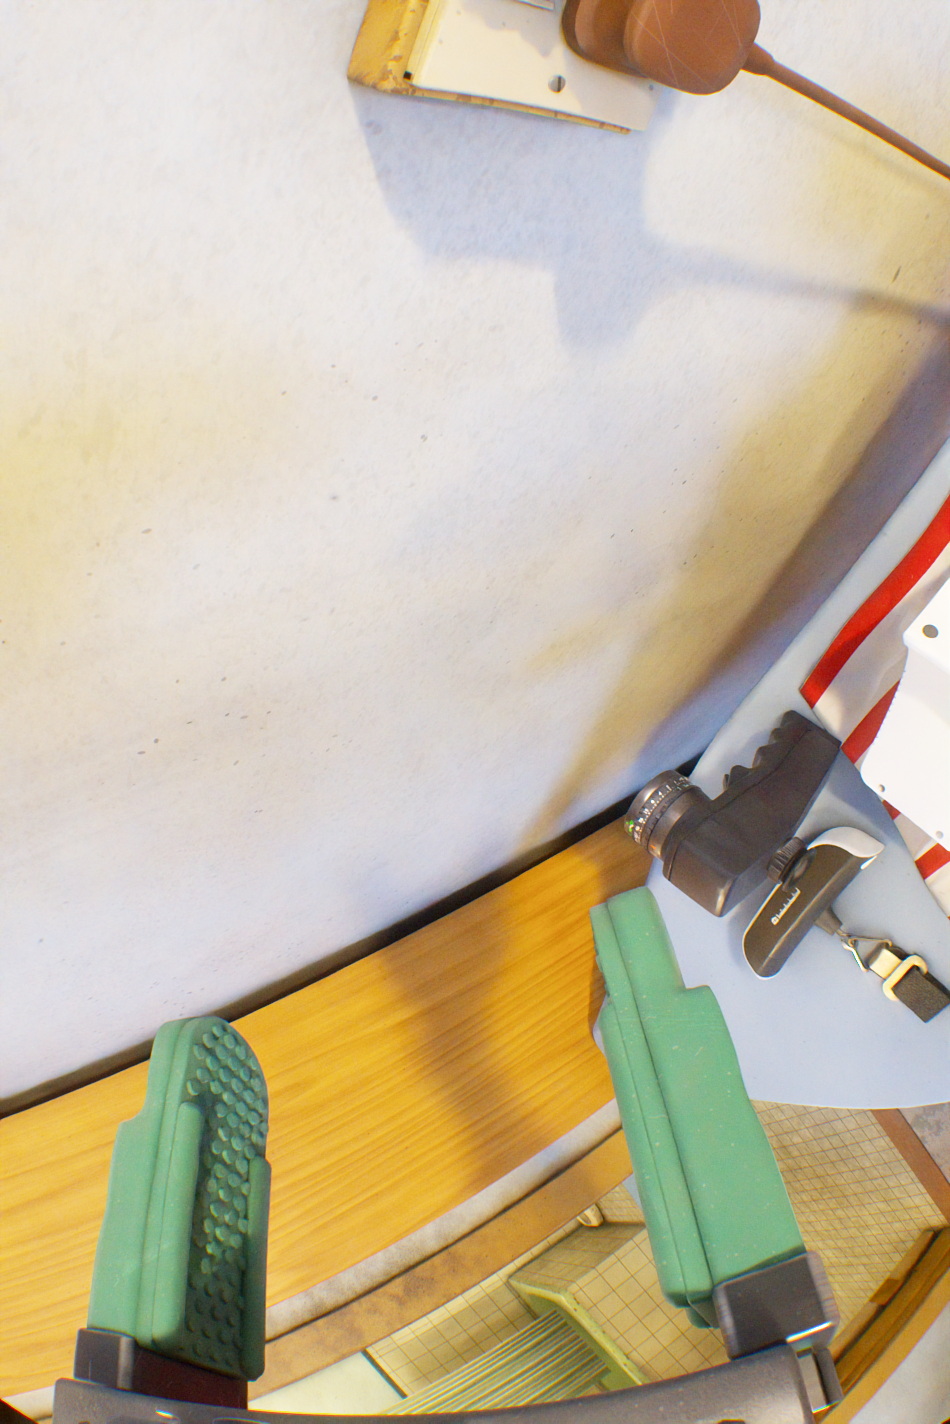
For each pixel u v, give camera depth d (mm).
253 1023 744
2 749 259
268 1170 120
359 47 129
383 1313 973
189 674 302
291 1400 2265
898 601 379
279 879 547
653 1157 80
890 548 374
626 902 118
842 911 474
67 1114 611
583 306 261
